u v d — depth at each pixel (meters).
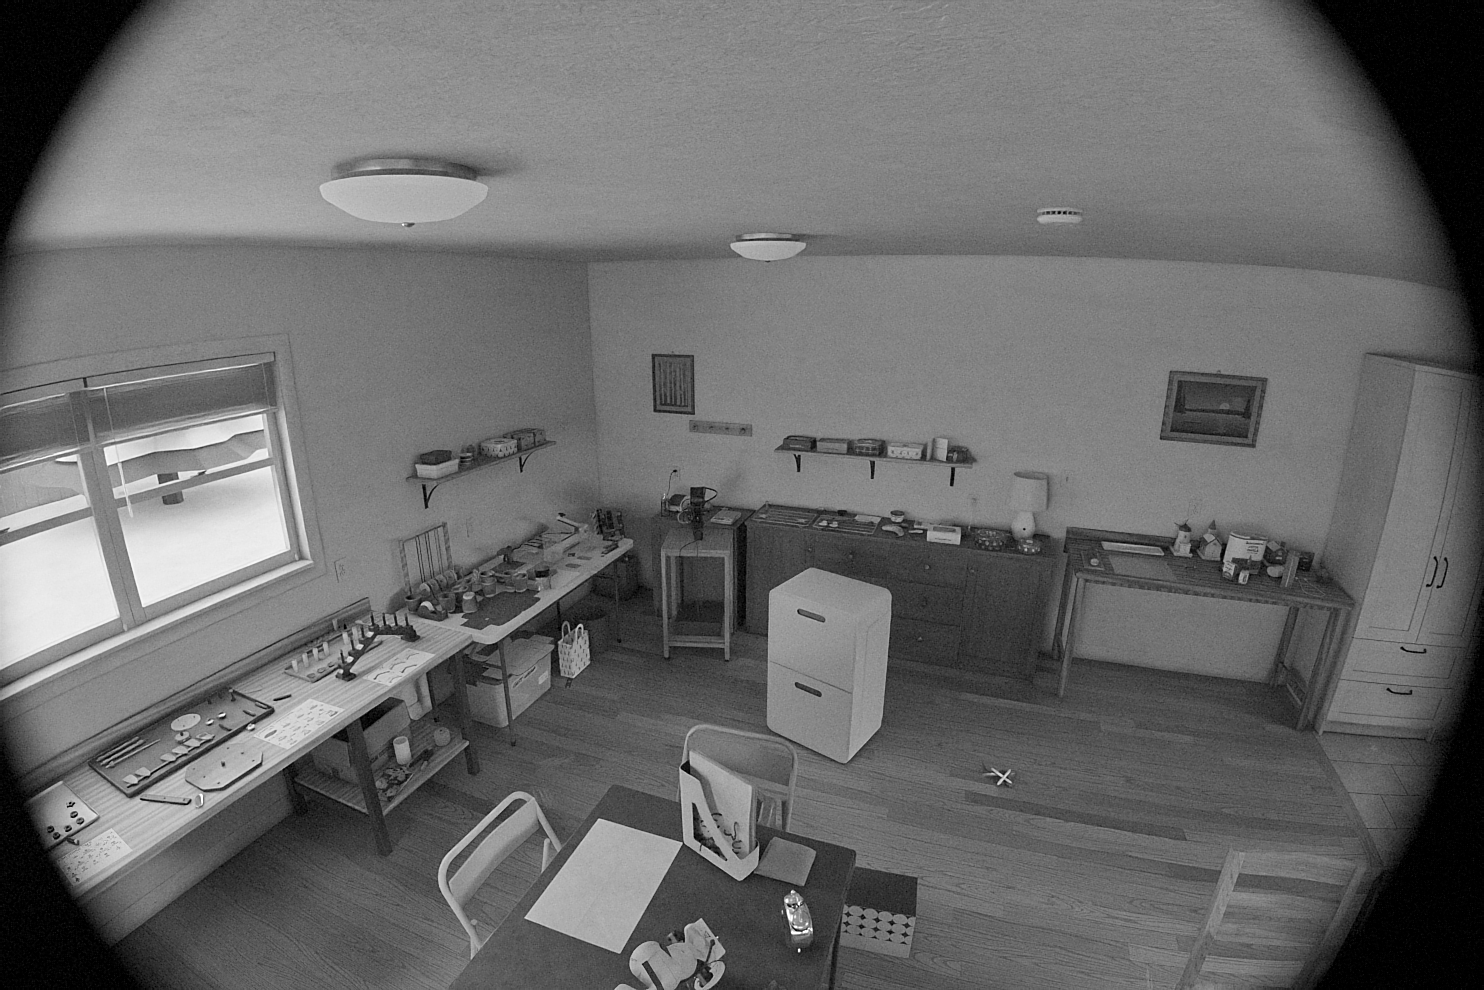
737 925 1.727
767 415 4.762
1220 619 4.019
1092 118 0.909
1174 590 3.578
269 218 1.846
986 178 1.448
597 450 5.362
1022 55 0.683
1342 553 3.455
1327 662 3.468
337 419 3.096
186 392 2.423
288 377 2.816
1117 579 3.615
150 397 2.289
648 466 5.231
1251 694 3.885
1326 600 3.225
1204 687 3.996
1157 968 2.194
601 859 1.948
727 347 4.732
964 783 3.270
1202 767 3.272
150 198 1.313
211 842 2.590
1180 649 4.160
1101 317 3.837
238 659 2.706
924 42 0.664
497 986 1.529
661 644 4.640
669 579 4.893
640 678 4.224
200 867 2.528
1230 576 3.515
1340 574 3.452
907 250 3.748
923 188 1.618
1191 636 4.113
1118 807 3.043
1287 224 1.766
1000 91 0.818
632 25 0.629
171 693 2.424
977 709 3.880
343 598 3.226
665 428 5.086
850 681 3.268
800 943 1.596
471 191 1.300
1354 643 3.230
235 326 2.559
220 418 2.580
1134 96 0.788
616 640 4.695
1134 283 3.721
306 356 2.897
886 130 1.053
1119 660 4.319
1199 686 4.011
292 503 2.969
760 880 1.876
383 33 0.606
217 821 2.621
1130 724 3.676
